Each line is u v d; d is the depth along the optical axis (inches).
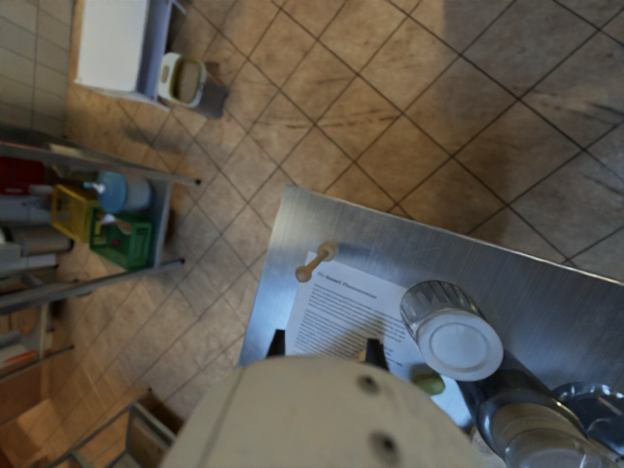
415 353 8.70
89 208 54.28
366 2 38.48
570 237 31.52
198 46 52.31
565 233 31.69
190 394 64.16
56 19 66.29
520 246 33.73
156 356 68.31
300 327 10.47
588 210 30.58
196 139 54.96
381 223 8.75
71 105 73.29
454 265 7.96
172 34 54.89
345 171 42.43
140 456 64.46
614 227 29.76
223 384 2.07
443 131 36.07
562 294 6.94
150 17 51.63
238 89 49.36
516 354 7.51
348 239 9.28
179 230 59.83
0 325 67.30
